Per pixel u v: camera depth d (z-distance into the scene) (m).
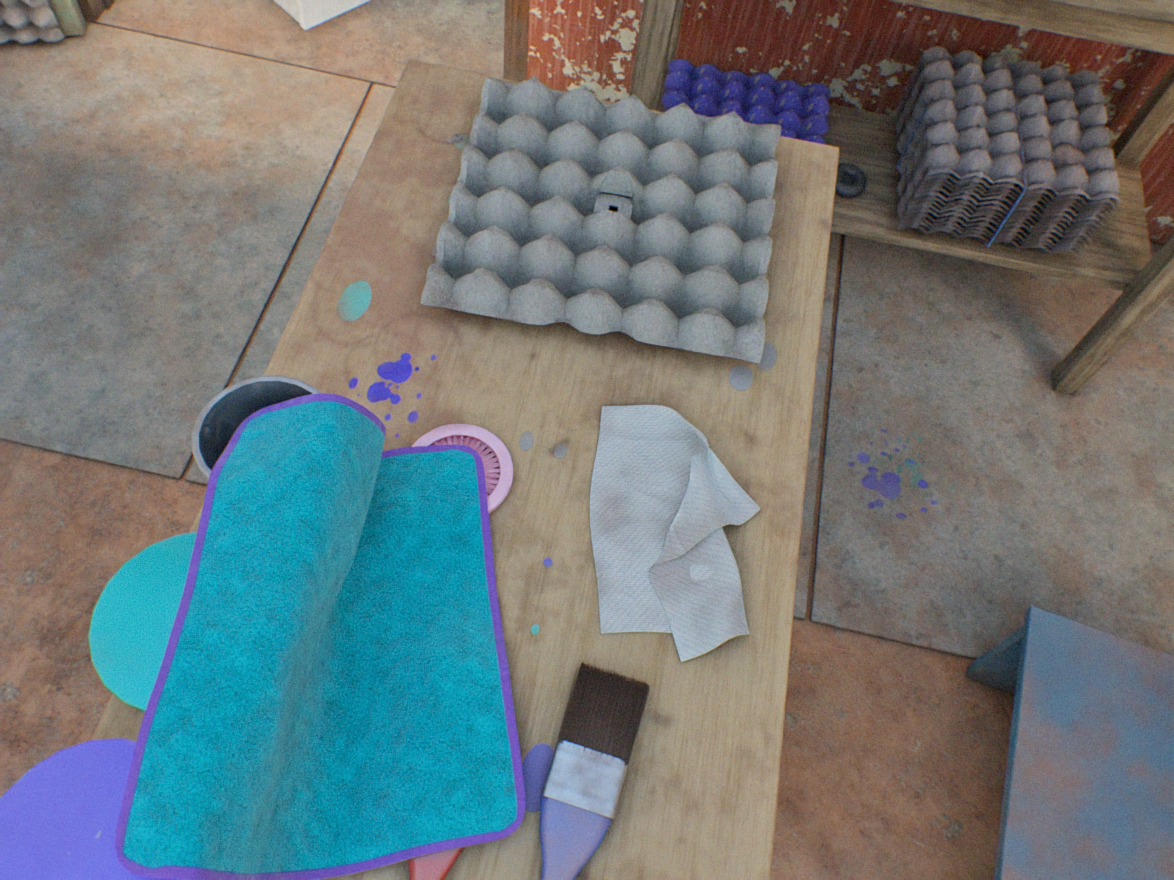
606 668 0.709
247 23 2.172
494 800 0.640
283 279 1.816
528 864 0.638
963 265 1.972
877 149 1.747
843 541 1.628
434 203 0.930
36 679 1.416
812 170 0.994
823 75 1.873
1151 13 1.165
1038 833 1.188
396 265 0.887
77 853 0.515
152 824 0.518
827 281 1.922
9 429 1.611
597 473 0.790
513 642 0.713
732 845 0.654
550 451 0.799
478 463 0.775
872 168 1.721
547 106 0.972
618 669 0.709
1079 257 1.648
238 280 1.806
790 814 1.404
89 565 1.510
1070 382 1.794
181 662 0.564
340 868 0.621
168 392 1.671
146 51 2.099
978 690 1.522
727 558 0.745
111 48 2.095
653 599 0.738
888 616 1.565
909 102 1.697
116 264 1.802
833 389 1.788
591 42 1.916
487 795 0.640
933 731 1.483
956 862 1.389
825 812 1.409
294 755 0.628
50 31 2.041
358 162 1.985
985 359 1.852
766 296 0.860
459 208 0.895
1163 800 1.221
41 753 1.366
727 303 0.870
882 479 1.696
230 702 0.557
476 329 0.857
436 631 0.703
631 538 0.763
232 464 0.636
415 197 0.932
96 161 1.927
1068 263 1.639
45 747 1.370
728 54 1.876
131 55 2.089
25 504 1.554
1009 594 1.603
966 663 1.543
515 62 1.992
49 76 2.036
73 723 1.389
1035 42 1.734
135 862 0.509
